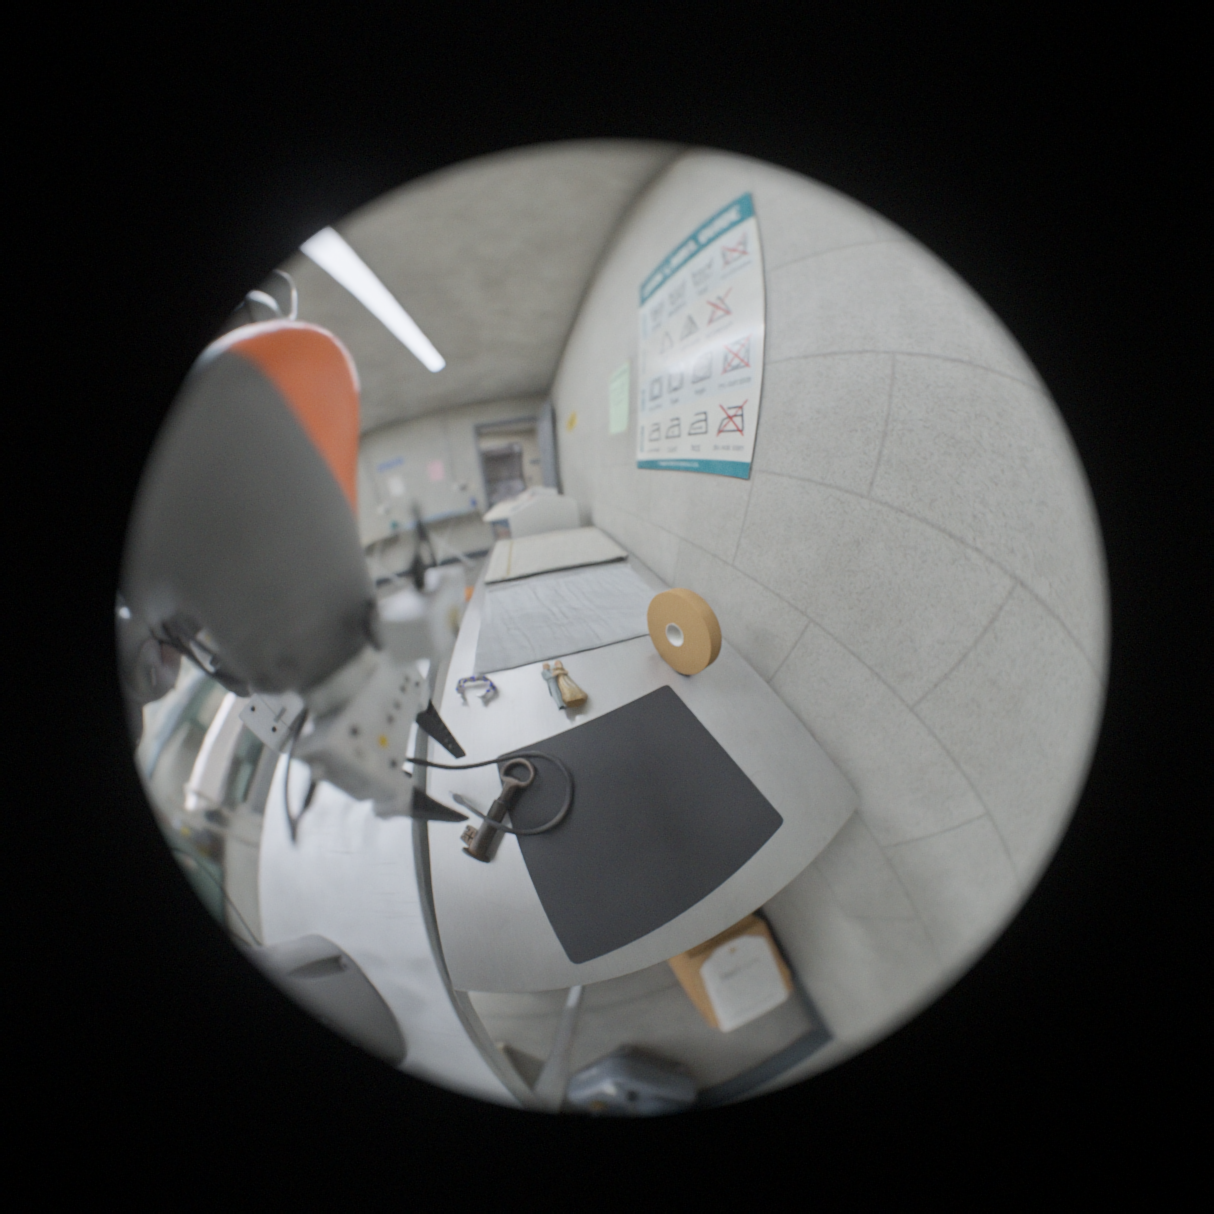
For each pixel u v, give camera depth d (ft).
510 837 0.630
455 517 9.078
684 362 1.004
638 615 1.775
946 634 0.319
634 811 0.736
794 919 0.721
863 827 0.547
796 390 0.547
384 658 0.379
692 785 0.808
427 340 1.709
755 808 0.688
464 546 10.157
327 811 0.436
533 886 0.489
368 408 3.090
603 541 3.204
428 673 1.317
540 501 3.930
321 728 0.177
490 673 1.313
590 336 2.030
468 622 1.736
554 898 0.457
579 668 1.367
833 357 0.301
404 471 6.639
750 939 0.796
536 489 6.490
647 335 1.123
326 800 0.476
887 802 0.467
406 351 1.719
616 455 2.656
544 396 6.972
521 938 0.318
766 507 1.022
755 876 0.473
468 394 5.265
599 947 0.316
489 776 0.825
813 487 0.726
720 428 1.062
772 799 0.711
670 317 0.815
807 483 0.746
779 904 0.951
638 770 0.877
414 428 5.672
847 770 0.730
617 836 0.658
